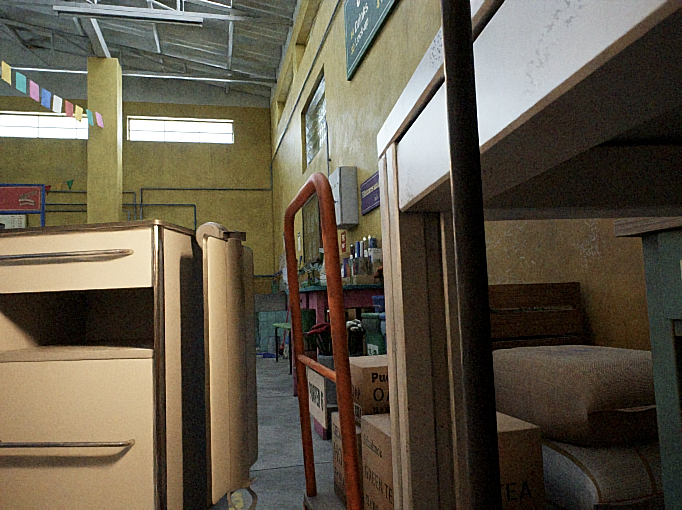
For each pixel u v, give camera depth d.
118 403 1.135
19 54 9.307
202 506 1.317
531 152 0.169
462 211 0.093
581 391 1.059
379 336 2.490
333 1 5.004
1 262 1.195
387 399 1.200
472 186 0.093
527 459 0.987
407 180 0.258
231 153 10.009
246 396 1.326
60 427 1.147
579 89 0.118
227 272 1.271
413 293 0.275
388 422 1.084
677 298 0.751
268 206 10.081
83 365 1.151
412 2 3.089
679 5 0.085
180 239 1.269
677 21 0.090
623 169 0.297
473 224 0.092
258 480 2.123
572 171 0.293
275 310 7.898
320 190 0.951
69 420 1.146
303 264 6.498
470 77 0.095
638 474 1.061
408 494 0.267
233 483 1.232
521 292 1.614
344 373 0.917
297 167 7.231
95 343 1.402
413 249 0.277
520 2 0.136
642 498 1.040
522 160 0.179
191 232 1.296
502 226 2.183
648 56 0.103
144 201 9.568
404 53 3.230
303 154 6.870
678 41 0.097
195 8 7.512
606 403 1.043
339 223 4.293
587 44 0.108
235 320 1.279
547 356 1.231
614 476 1.051
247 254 1.448
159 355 1.129
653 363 0.816
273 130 9.826
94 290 1.367
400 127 0.263
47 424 1.151
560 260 1.825
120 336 1.553
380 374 1.201
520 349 1.431
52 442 1.123
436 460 0.269
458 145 0.094
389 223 0.301
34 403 1.159
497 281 2.229
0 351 1.243
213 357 1.167
